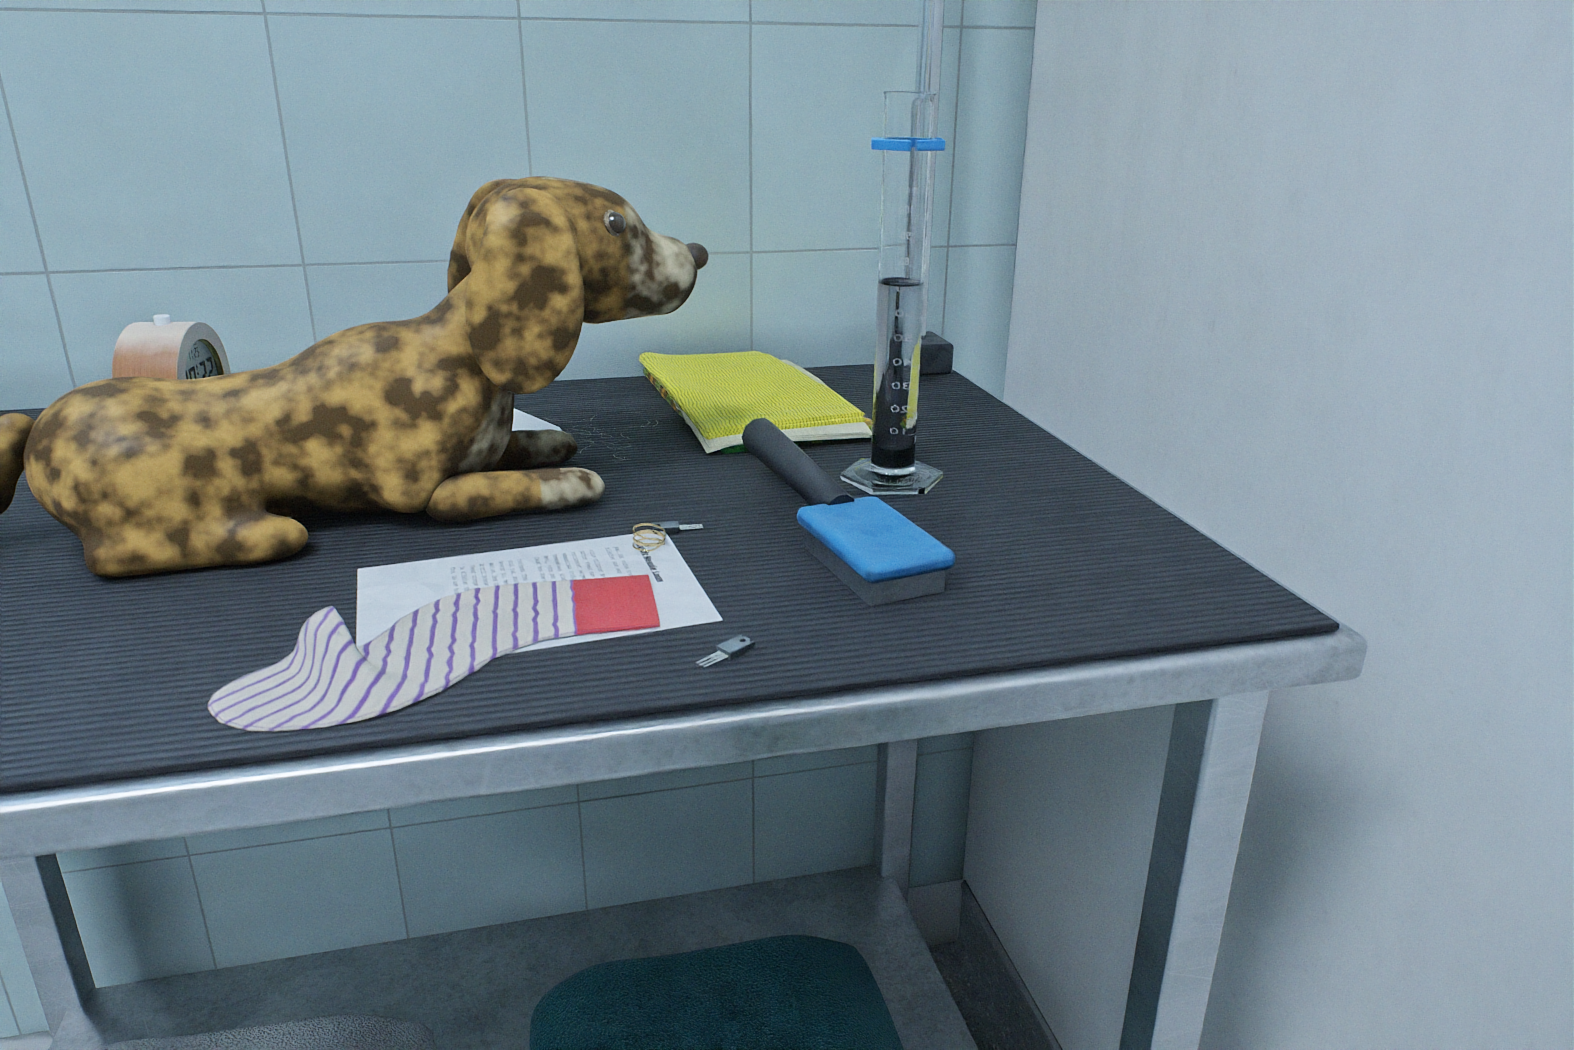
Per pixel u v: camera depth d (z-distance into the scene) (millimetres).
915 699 506
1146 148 864
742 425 820
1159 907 662
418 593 590
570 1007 992
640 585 596
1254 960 813
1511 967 590
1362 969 702
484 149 952
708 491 738
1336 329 679
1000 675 522
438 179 952
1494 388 571
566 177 976
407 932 1229
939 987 1095
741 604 581
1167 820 646
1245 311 762
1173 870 644
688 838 1273
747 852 1301
